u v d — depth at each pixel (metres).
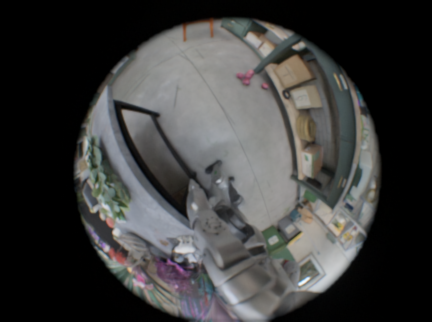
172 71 0.389
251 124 0.793
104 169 0.094
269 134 0.866
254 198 1.177
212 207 0.208
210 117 0.702
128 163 0.163
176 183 0.874
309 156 0.735
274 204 1.357
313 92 0.321
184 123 0.673
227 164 0.908
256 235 0.244
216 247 0.077
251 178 1.034
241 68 0.511
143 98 0.427
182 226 0.286
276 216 1.566
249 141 0.858
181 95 0.553
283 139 0.920
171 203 0.351
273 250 1.161
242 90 0.635
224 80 0.564
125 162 0.152
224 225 0.130
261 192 1.161
